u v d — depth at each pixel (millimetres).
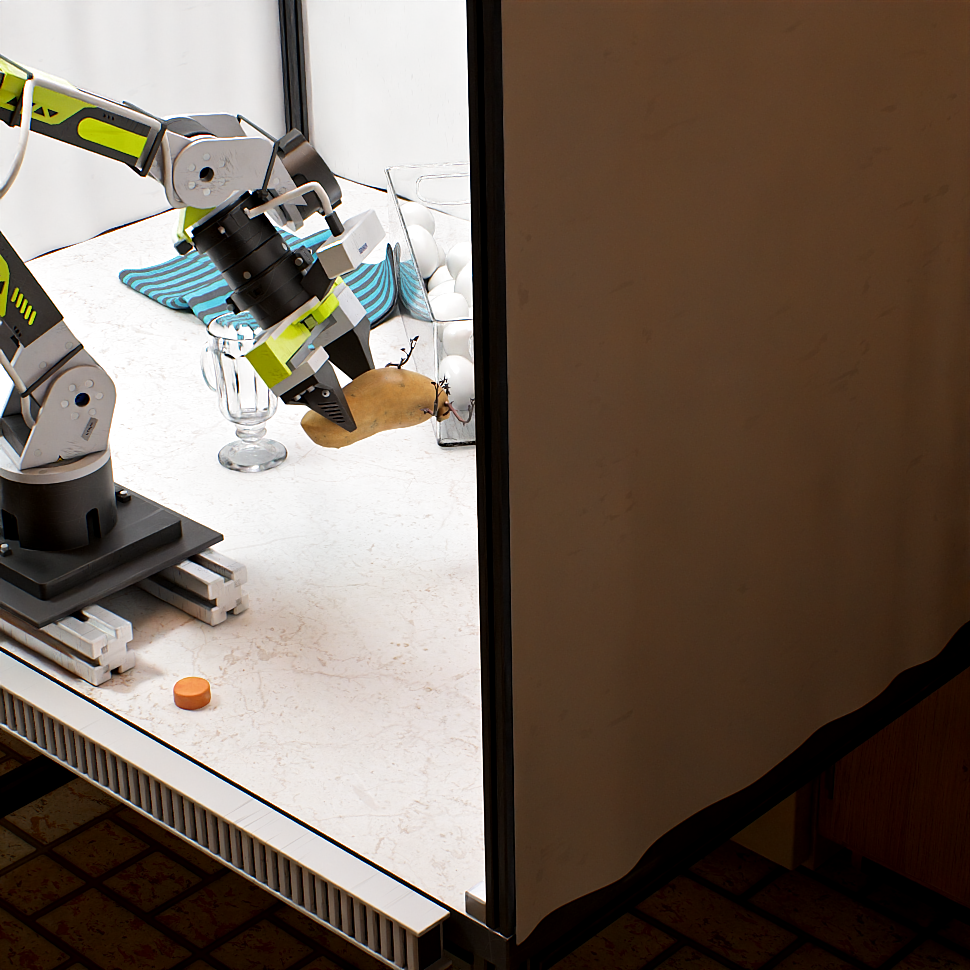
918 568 1767
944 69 1578
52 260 2565
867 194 1554
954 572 1812
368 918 1575
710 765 1637
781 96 1443
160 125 1764
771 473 1568
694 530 1532
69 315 2432
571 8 1279
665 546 1513
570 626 1461
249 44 2708
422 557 1972
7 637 1869
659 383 1450
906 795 2691
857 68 1502
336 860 1609
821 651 1703
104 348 2358
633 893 1646
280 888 1639
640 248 1387
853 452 1644
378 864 1599
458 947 1597
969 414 1752
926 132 1583
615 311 1385
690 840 1658
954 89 1592
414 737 1735
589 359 1386
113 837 3008
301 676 1811
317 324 1905
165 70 2630
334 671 1817
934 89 1575
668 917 2846
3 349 1848
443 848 1614
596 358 1389
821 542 1653
